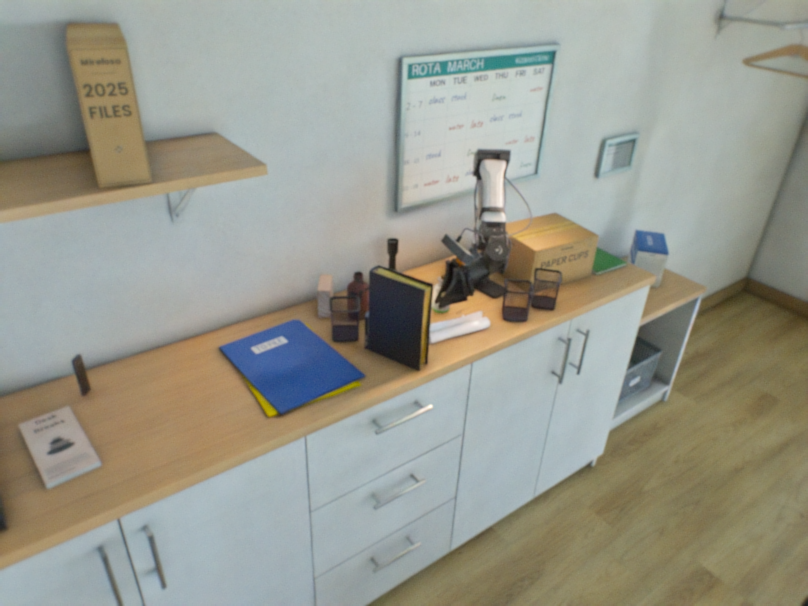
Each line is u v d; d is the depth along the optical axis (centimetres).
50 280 136.0
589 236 191.8
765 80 288.2
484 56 179.0
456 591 201.7
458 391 166.8
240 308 169.2
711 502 238.6
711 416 282.1
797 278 360.0
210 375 149.0
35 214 103.8
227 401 141.2
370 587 184.8
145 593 130.3
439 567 209.0
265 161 154.2
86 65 100.4
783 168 344.7
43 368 143.8
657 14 220.1
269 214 161.6
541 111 205.2
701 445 265.5
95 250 138.9
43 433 128.4
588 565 212.2
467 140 191.0
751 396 296.0
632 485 244.3
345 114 162.0
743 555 218.4
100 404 138.5
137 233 143.0
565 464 230.2
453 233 207.0
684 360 319.2
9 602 111.1
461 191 199.2
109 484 119.1
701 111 266.6
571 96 212.0
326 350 157.8
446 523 195.4
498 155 172.9
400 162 177.8
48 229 131.1
